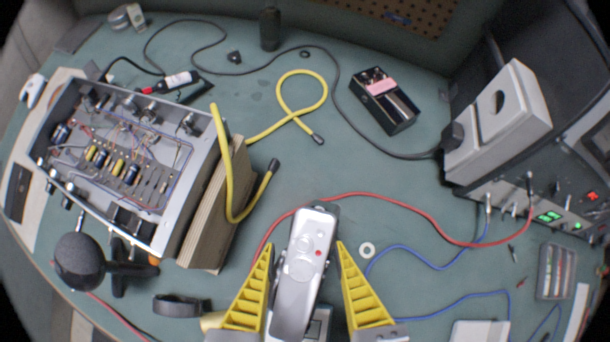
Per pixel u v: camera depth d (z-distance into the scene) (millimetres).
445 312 331
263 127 434
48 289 647
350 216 386
